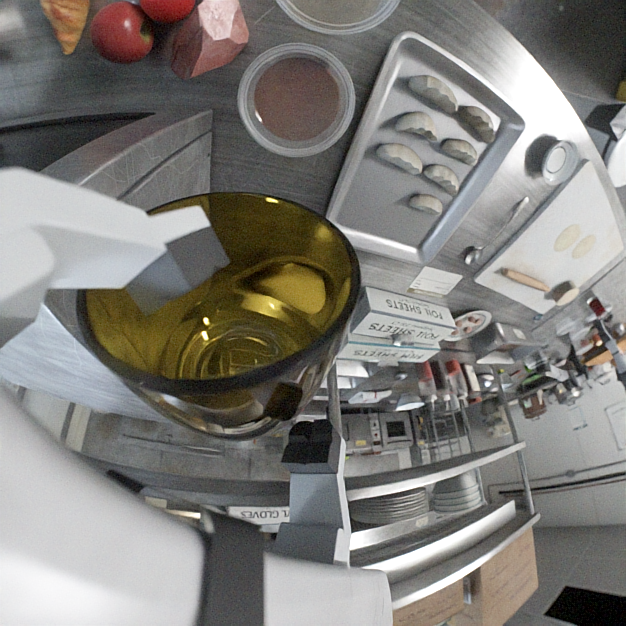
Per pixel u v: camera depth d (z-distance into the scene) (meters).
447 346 0.813
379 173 0.304
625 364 0.585
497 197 0.315
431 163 0.283
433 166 0.278
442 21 0.120
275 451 2.912
